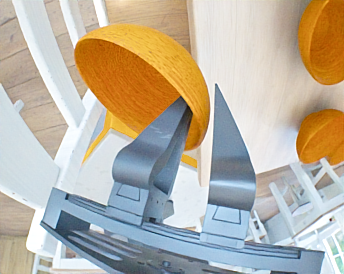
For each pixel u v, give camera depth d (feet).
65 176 0.737
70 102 0.871
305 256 0.195
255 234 7.992
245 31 0.595
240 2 0.521
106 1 1.193
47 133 3.771
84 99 1.134
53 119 3.558
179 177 1.507
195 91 0.328
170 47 0.317
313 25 0.422
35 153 0.594
